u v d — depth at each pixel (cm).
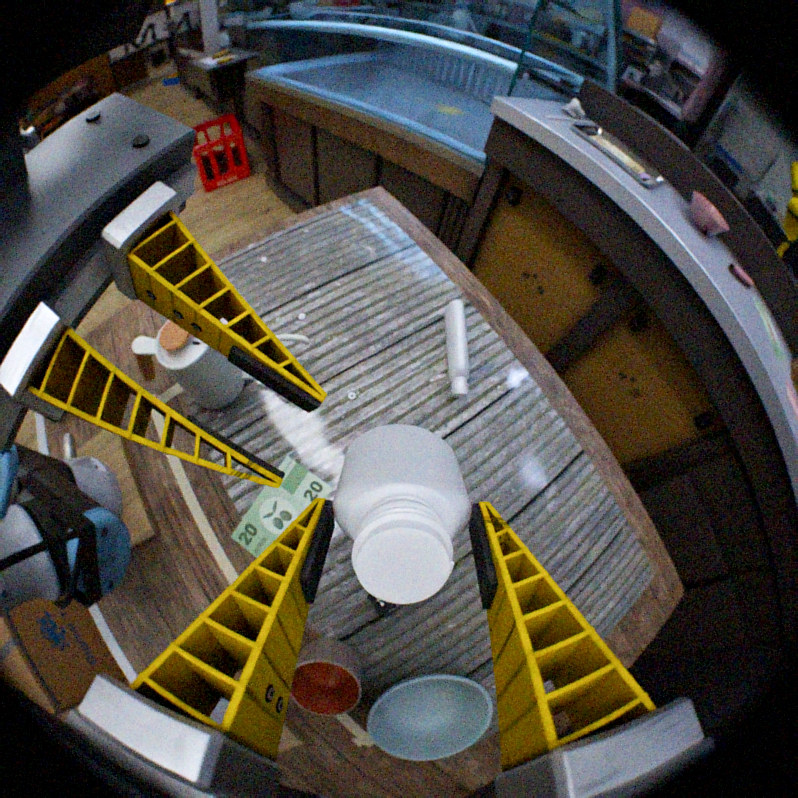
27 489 16.4
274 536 38.5
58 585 14.0
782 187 150.2
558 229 63.3
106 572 20.0
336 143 95.8
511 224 73.9
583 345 72.3
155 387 43.6
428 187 86.9
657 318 53.2
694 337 42.0
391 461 11.7
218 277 8.7
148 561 34.6
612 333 66.0
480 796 52.7
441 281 55.1
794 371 29.7
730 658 39.9
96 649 61.9
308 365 47.3
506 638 5.5
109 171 5.9
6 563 8.3
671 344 52.7
